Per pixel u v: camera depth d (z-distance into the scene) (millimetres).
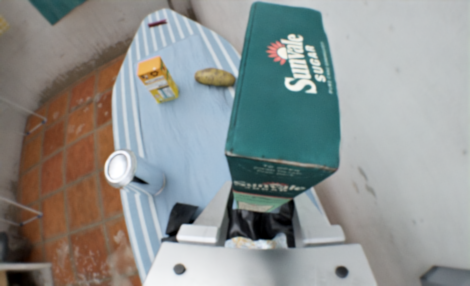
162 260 88
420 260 188
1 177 1317
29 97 1701
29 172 1540
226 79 424
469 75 86
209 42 523
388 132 205
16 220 1348
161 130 431
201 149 401
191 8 1778
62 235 1254
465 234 115
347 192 363
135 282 1087
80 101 1761
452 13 77
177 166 395
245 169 69
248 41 78
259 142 61
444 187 140
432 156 148
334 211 459
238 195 129
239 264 85
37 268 1025
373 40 170
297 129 62
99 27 1533
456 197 125
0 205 1209
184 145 410
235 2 532
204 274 81
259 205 161
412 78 144
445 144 129
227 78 424
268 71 70
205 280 78
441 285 123
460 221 122
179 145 411
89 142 1541
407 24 122
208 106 437
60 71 1693
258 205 162
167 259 89
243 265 85
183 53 516
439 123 130
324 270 77
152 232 353
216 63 487
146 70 364
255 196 122
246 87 68
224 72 427
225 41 516
